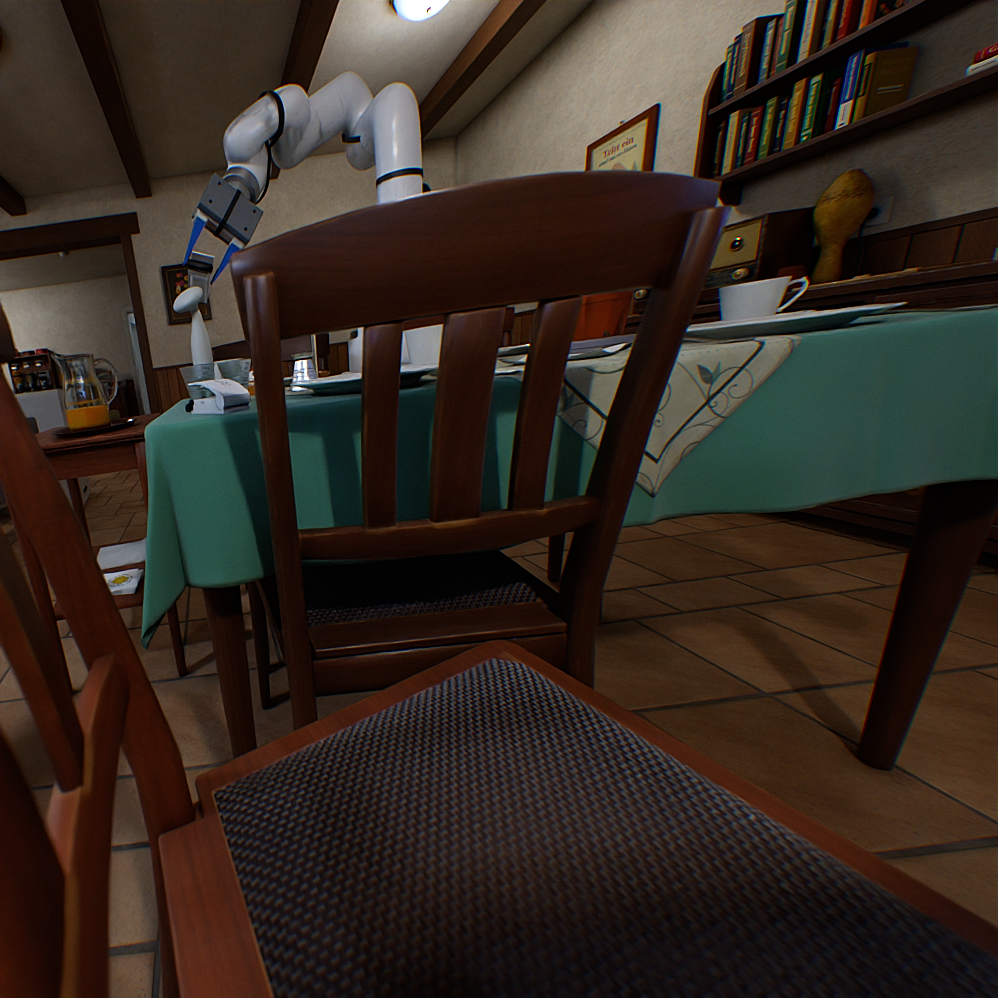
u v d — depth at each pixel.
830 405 0.480
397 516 0.496
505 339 1.389
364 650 0.499
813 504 0.491
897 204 1.405
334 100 0.763
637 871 0.244
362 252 0.327
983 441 0.494
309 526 0.505
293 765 0.347
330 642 0.510
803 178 1.608
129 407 6.762
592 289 0.344
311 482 0.493
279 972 0.233
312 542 0.444
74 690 1.157
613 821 0.271
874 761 0.699
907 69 1.332
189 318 3.841
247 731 0.639
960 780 0.668
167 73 2.390
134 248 3.708
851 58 1.364
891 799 0.656
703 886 0.234
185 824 0.323
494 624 0.502
